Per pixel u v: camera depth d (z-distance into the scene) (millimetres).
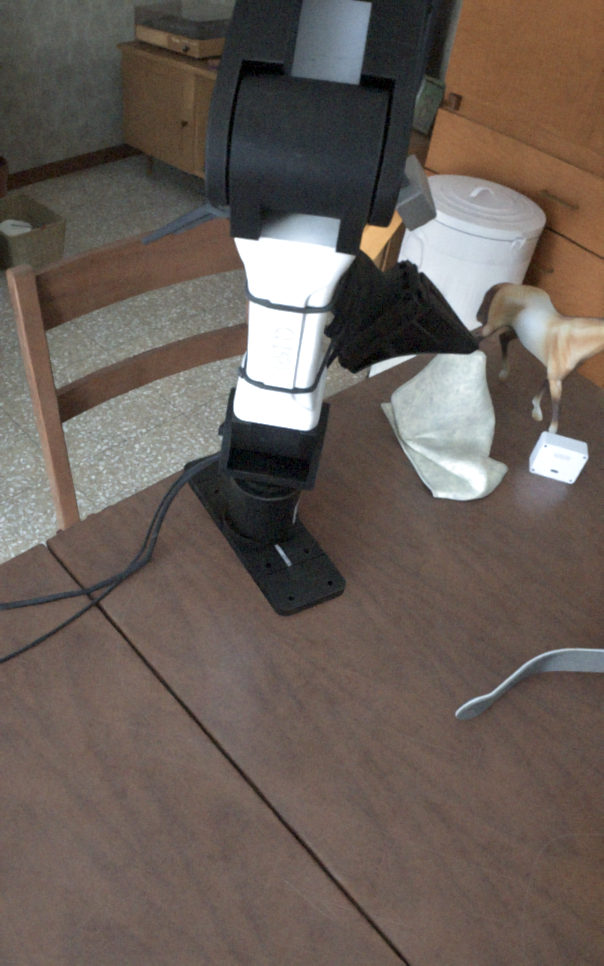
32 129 2612
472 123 1571
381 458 700
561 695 552
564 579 620
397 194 279
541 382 789
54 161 2782
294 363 432
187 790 503
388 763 517
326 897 463
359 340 587
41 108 2564
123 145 2907
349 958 441
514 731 533
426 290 563
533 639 582
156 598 596
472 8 1379
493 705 546
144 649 568
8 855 474
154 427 1878
